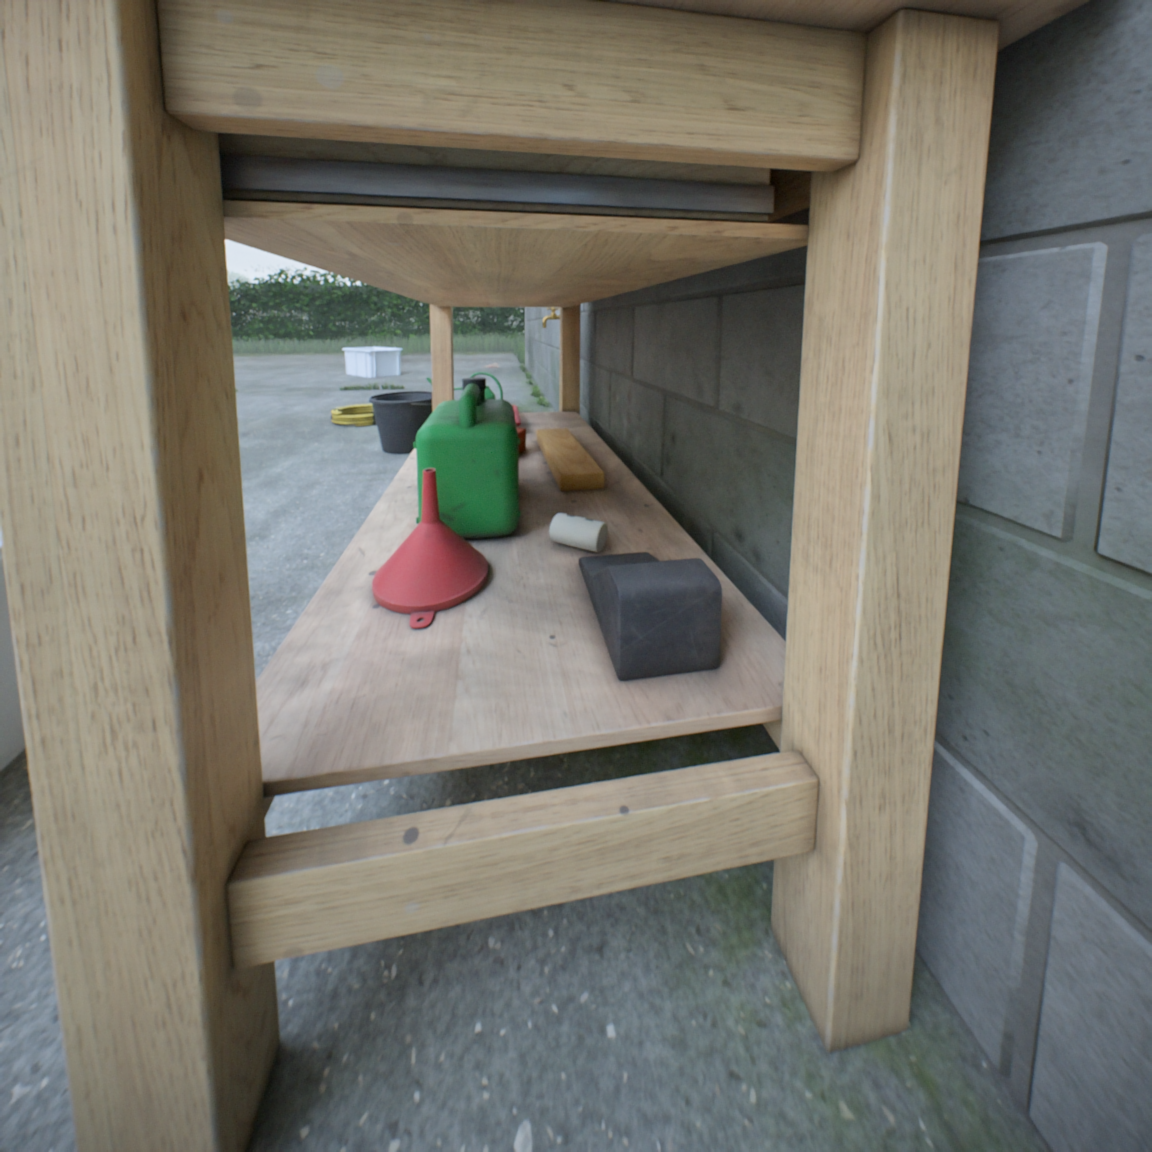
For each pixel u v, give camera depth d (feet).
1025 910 0.975
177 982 0.787
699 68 0.854
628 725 1.154
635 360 3.684
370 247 1.228
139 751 0.739
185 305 0.769
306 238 1.102
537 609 1.625
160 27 0.711
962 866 1.100
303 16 0.741
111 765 0.734
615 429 4.333
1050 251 0.916
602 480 2.825
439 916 0.938
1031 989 0.970
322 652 1.408
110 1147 0.796
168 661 0.733
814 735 1.081
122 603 0.714
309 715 1.181
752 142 0.885
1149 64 0.771
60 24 0.629
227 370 0.886
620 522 2.346
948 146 0.871
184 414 0.764
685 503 2.749
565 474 2.782
